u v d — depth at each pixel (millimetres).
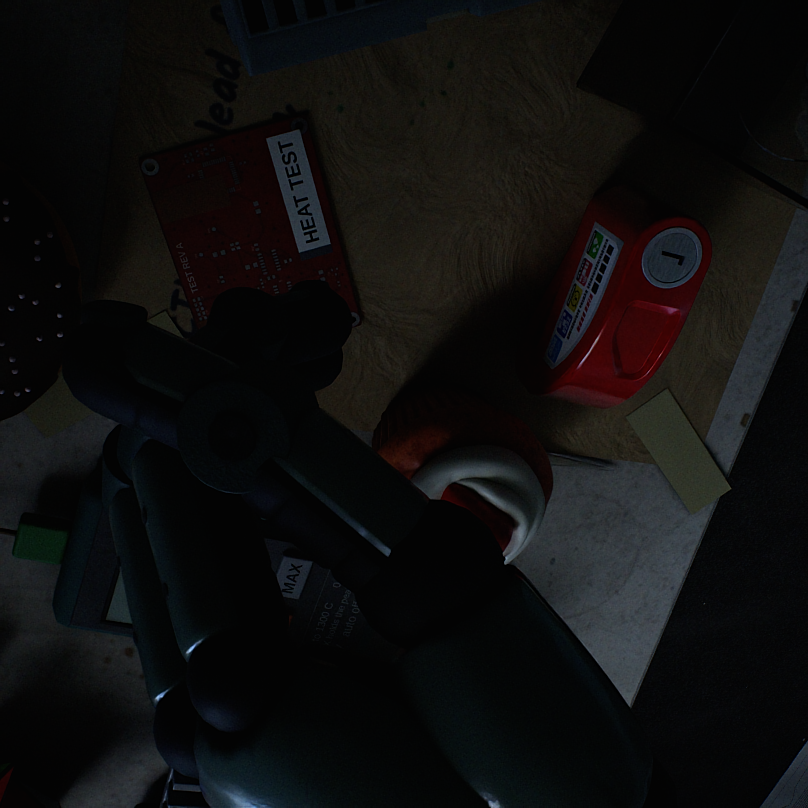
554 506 471
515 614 121
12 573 432
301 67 365
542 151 395
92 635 454
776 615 1605
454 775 119
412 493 125
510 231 407
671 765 1708
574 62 383
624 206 370
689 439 467
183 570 129
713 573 1542
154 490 135
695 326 442
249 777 123
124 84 356
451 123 384
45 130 359
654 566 498
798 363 1405
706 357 450
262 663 123
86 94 356
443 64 374
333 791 119
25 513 410
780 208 425
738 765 1741
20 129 357
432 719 120
